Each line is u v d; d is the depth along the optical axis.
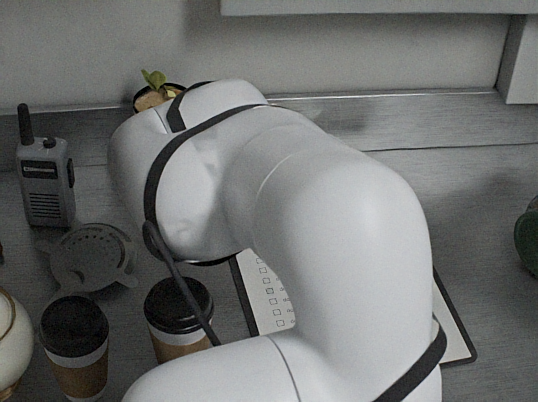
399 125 1.131
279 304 0.945
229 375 0.420
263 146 0.482
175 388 0.415
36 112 1.035
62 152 0.947
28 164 0.947
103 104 1.051
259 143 0.488
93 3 0.962
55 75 1.019
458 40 1.068
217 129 0.525
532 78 1.072
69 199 0.990
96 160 1.099
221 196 0.506
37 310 0.923
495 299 0.970
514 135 1.172
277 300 0.949
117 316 0.925
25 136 0.939
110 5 0.967
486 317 0.950
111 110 1.050
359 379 0.420
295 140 0.471
